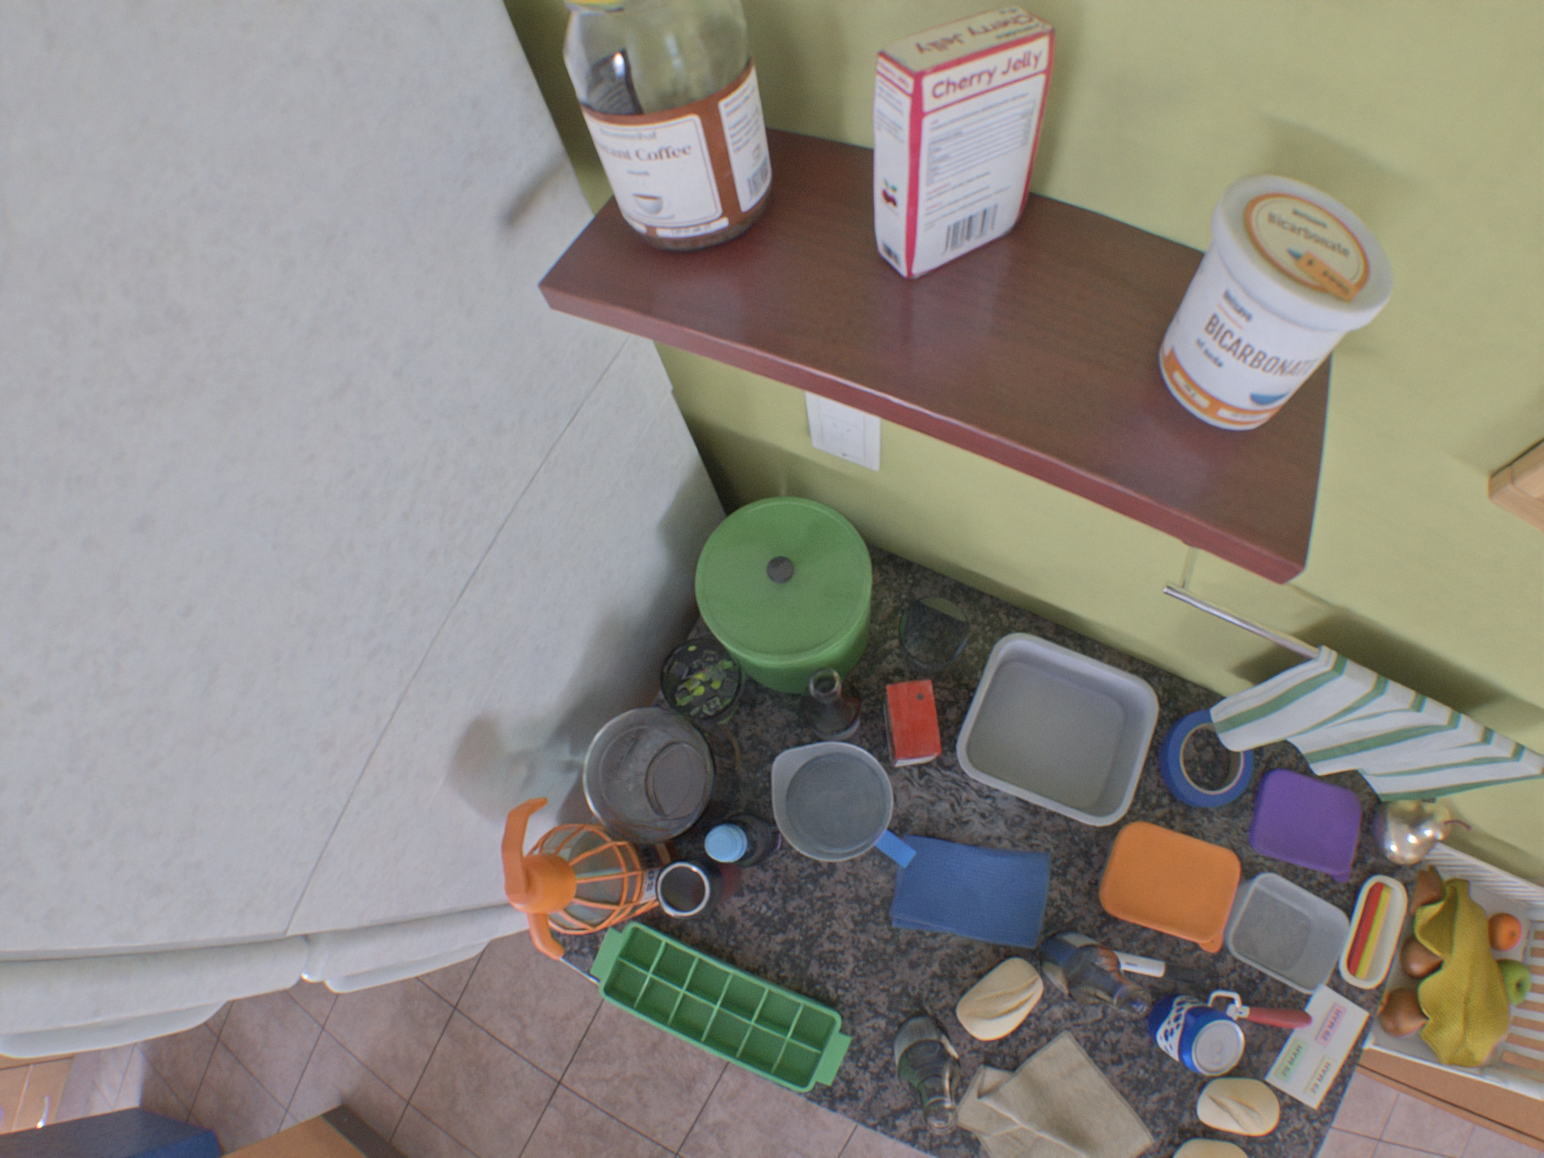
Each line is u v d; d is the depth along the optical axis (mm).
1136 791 711
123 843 247
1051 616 783
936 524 714
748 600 661
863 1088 628
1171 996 609
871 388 273
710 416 734
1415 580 389
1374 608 443
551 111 397
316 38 203
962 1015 619
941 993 658
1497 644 384
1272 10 173
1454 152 173
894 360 277
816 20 270
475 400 397
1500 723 460
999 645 729
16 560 174
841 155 328
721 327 292
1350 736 543
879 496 719
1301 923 628
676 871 596
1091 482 254
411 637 422
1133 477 248
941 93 206
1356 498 363
